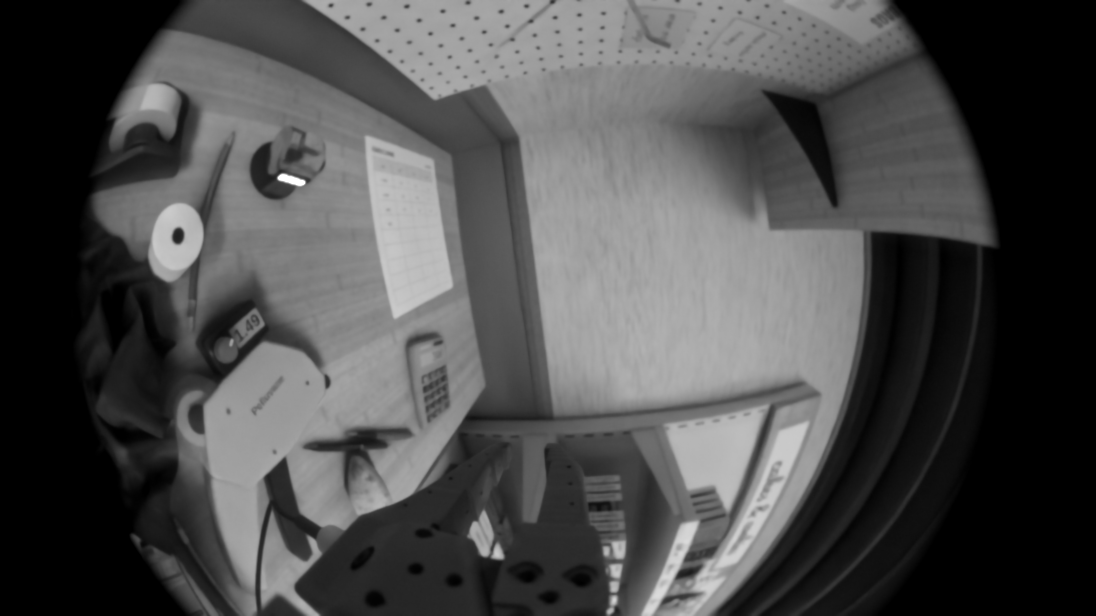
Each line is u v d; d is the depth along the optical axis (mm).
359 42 188
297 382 182
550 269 671
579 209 630
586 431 671
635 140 573
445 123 471
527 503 467
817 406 528
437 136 524
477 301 716
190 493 58
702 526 376
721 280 608
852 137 194
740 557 696
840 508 976
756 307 604
